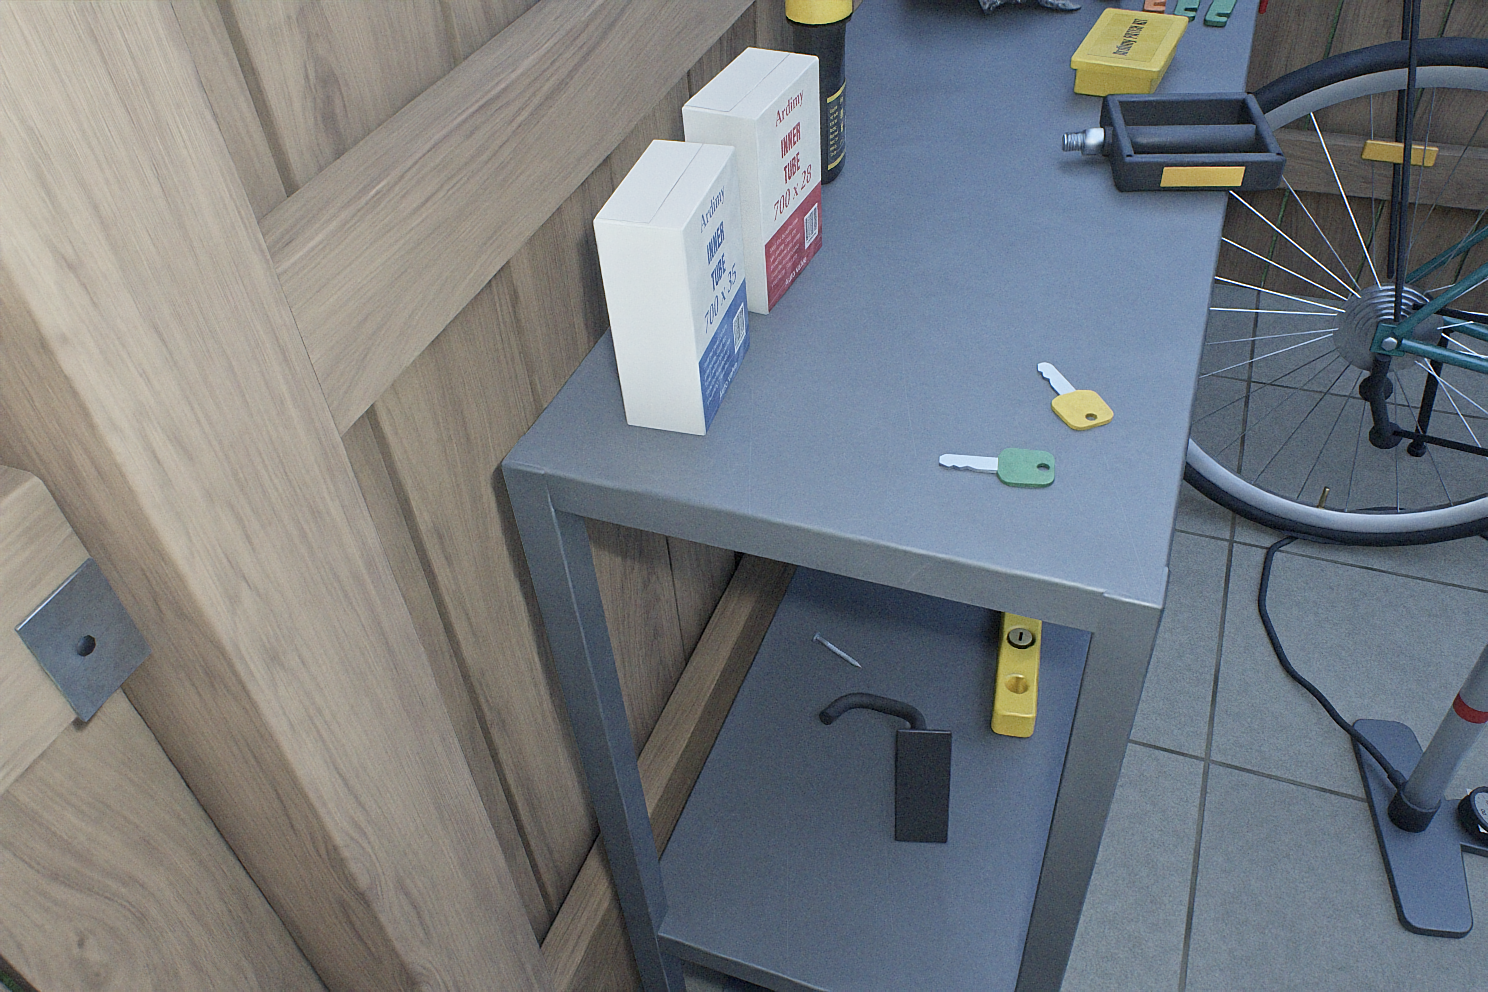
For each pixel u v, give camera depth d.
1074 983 1.250
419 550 0.690
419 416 0.653
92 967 0.506
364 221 0.514
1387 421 1.511
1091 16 0.883
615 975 1.166
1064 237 0.657
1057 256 0.643
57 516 0.395
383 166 0.533
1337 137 1.877
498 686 0.807
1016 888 0.853
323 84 0.530
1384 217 1.953
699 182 0.501
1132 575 0.468
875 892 0.858
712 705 1.153
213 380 0.389
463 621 0.744
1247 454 1.842
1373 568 1.652
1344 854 1.339
